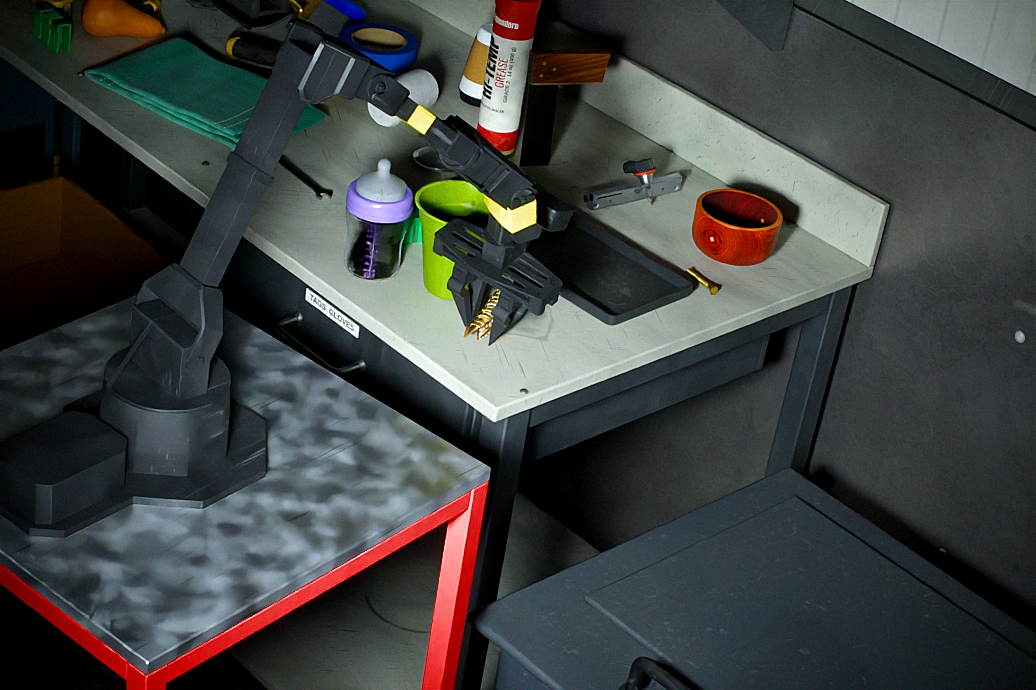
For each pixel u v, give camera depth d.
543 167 2.754
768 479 2.610
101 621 1.800
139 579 1.859
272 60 2.874
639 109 2.878
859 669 2.295
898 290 2.646
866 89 2.598
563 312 2.436
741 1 2.565
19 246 3.605
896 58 2.553
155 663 1.775
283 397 2.147
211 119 2.691
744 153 2.756
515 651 2.250
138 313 1.981
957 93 2.496
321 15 3.083
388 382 2.400
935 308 2.609
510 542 3.161
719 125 2.775
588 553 3.167
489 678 2.882
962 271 2.562
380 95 1.939
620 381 2.406
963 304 2.574
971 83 2.474
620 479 3.136
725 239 2.566
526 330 2.388
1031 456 2.555
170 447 1.970
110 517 1.929
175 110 2.708
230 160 1.943
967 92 2.488
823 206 2.679
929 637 2.363
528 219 2.215
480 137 2.158
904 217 2.608
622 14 2.878
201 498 1.962
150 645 1.784
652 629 2.304
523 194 2.190
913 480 2.709
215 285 1.958
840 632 2.348
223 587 1.868
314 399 2.153
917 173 2.574
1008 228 2.493
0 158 4.010
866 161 2.629
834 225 2.673
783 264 2.622
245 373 2.175
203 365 1.960
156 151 2.631
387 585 3.026
